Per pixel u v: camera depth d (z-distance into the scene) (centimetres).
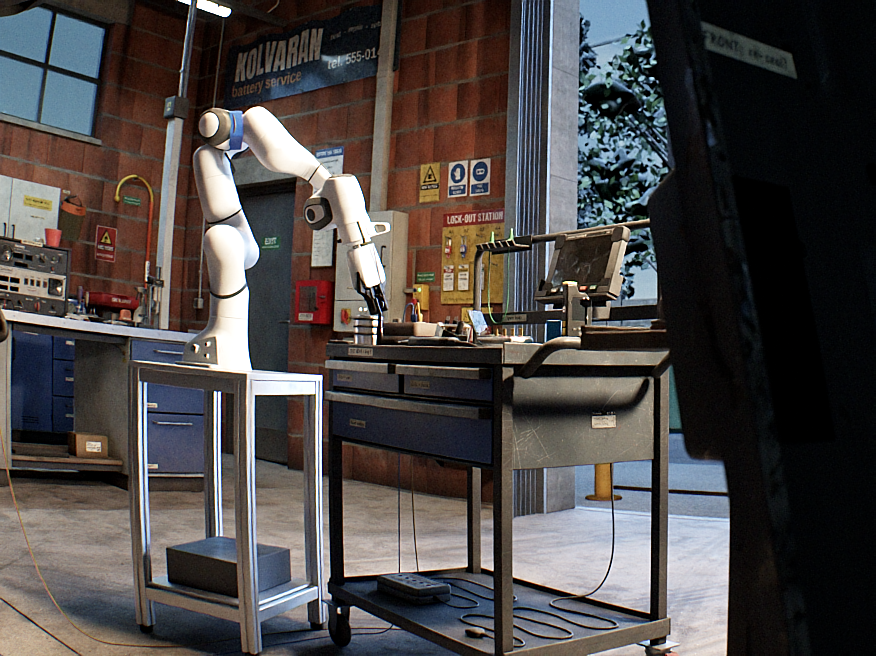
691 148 82.9
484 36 597.9
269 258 693.0
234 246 245.1
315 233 644.5
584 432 206.4
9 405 388.6
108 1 699.1
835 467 84.0
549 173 544.9
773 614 67.0
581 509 515.6
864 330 95.3
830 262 95.6
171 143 563.4
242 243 249.6
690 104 83.6
